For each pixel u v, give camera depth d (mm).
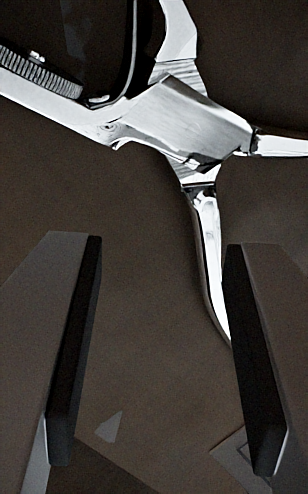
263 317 57
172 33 105
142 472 193
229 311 67
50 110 104
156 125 113
